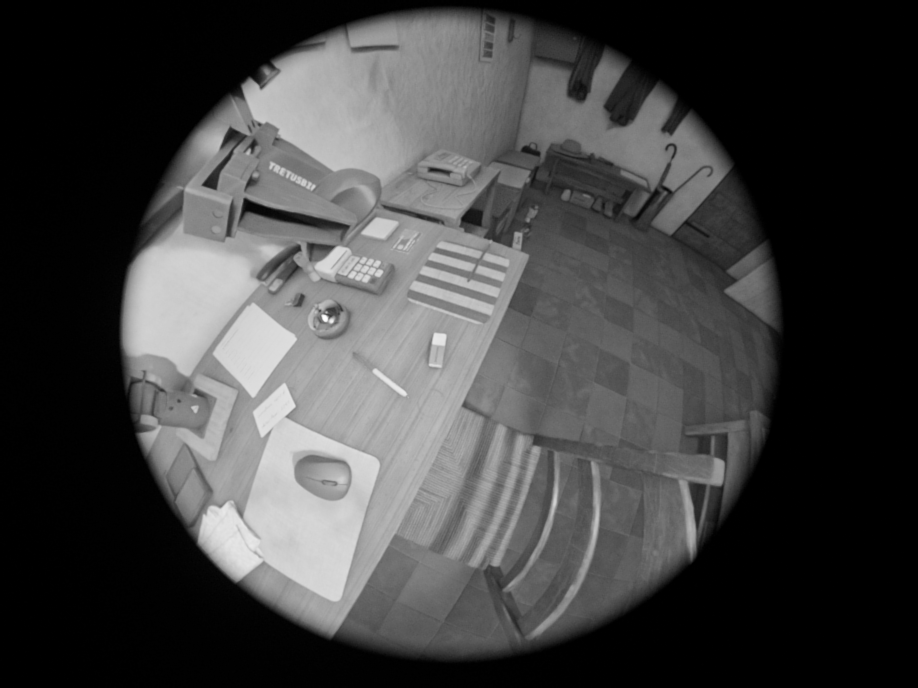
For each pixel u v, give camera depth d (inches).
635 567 23.93
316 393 12.63
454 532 17.12
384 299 15.91
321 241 5.00
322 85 12.08
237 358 13.53
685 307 51.44
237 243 13.82
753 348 44.34
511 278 16.84
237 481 9.65
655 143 46.17
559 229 64.94
